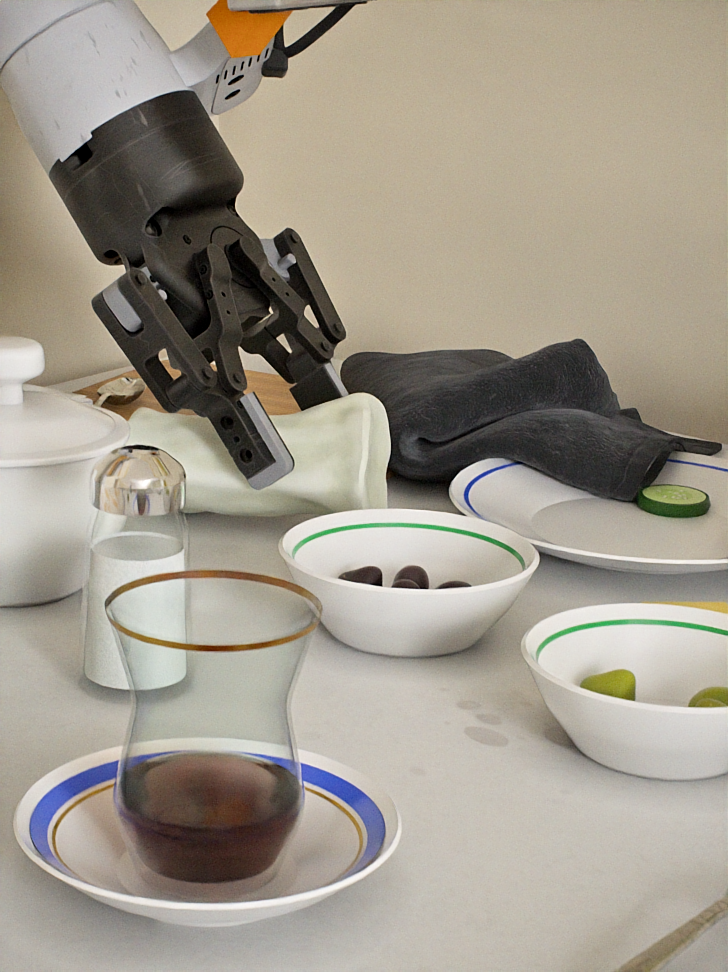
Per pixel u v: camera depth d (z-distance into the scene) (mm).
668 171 1143
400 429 1013
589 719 711
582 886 648
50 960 593
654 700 774
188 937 608
